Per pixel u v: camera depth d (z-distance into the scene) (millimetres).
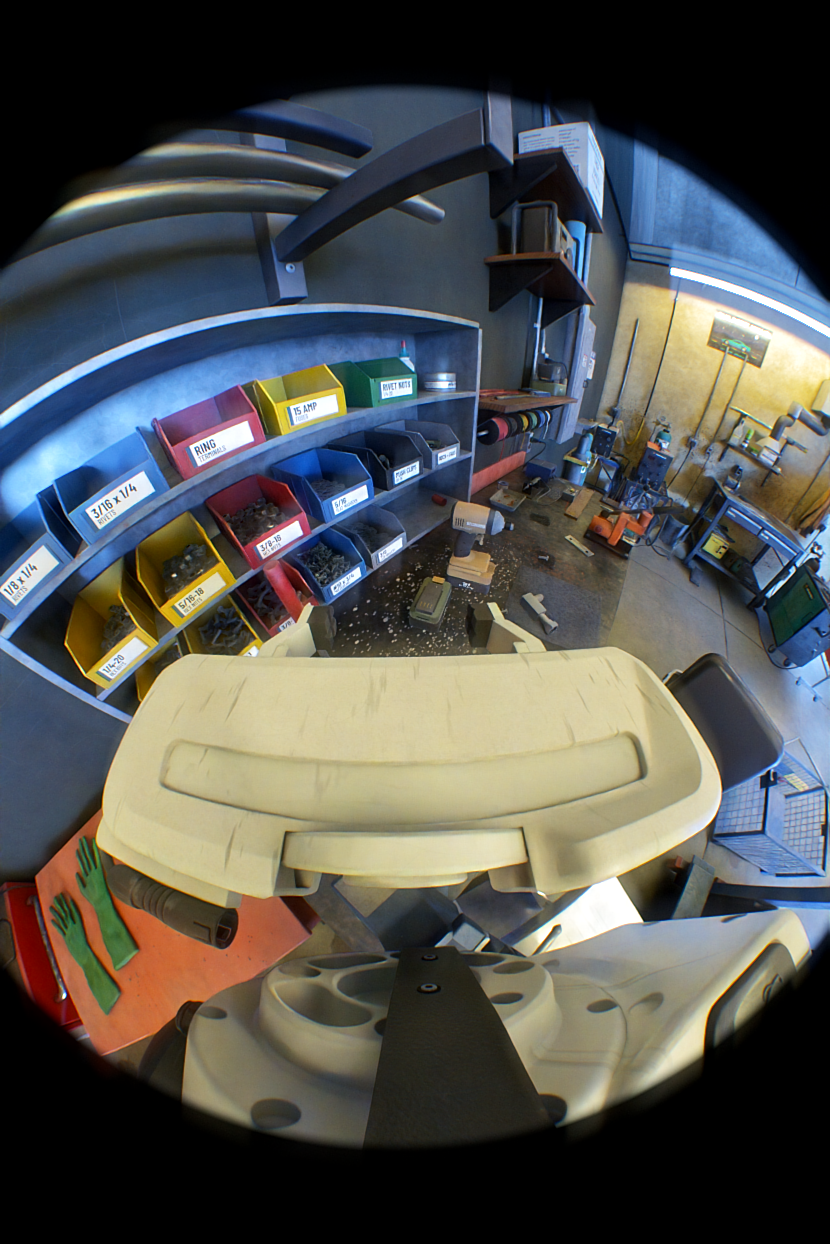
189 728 63
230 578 313
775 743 403
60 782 275
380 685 79
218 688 76
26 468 123
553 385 750
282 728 66
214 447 212
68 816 293
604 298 930
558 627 601
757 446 1064
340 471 446
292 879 51
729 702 607
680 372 1281
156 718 64
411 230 238
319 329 281
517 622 620
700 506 1949
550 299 565
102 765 369
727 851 552
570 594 665
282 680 80
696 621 1549
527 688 76
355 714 71
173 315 162
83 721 314
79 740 311
